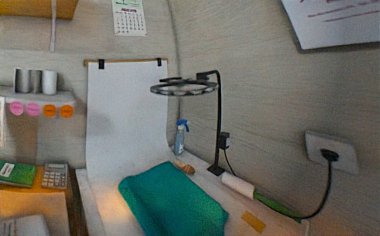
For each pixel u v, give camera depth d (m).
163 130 0.579
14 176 0.336
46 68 0.635
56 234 0.129
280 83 0.173
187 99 0.611
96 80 0.632
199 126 0.464
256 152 0.173
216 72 0.402
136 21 0.793
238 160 0.215
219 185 0.190
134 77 0.662
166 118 0.606
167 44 0.784
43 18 0.711
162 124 0.592
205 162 0.320
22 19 0.691
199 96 0.531
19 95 0.428
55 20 0.712
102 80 0.635
